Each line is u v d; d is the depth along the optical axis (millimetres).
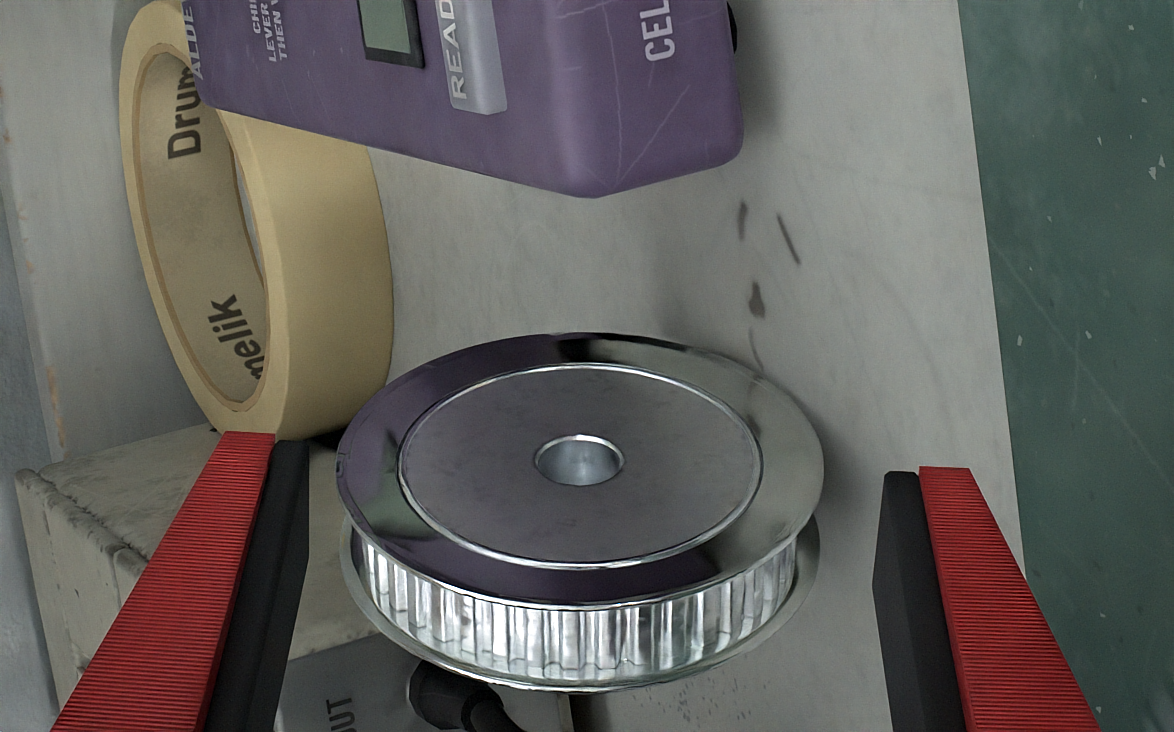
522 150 369
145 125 584
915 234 347
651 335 423
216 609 128
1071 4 302
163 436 579
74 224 596
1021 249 321
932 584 134
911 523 140
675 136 362
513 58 365
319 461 542
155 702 119
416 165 500
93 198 598
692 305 408
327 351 521
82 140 596
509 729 420
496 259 474
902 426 358
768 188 380
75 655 552
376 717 445
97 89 597
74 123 595
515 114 368
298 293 513
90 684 120
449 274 495
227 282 593
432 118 396
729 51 366
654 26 359
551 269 453
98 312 599
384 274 521
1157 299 298
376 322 524
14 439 630
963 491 143
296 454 145
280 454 145
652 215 415
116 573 500
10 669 632
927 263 345
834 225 365
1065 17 304
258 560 134
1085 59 302
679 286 411
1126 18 294
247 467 142
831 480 379
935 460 352
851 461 373
